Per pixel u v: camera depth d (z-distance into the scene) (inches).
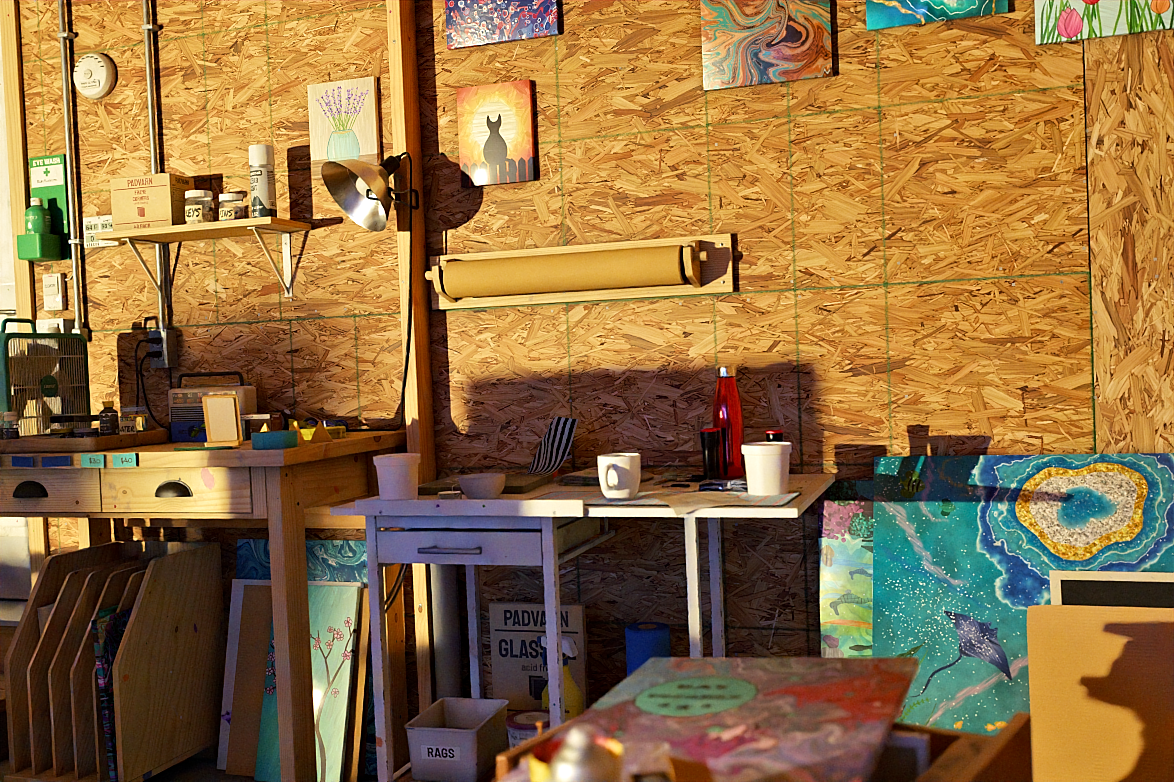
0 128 140.57
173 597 117.69
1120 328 97.20
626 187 110.66
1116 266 97.10
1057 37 97.17
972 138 100.38
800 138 105.15
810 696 58.63
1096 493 96.16
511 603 108.48
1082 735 86.75
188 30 125.98
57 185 132.19
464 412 117.13
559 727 59.91
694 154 108.38
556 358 113.68
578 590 113.92
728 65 106.26
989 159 100.00
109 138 129.96
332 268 121.39
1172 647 87.86
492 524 91.23
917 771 53.55
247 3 123.43
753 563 108.15
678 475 102.98
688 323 109.23
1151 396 96.64
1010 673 92.01
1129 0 95.29
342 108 119.39
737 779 48.63
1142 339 96.69
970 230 100.74
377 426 120.42
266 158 118.05
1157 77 95.53
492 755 98.83
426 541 93.09
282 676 99.23
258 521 123.86
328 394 122.16
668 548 110.76
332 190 113.31
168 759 116.21
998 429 100.66
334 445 104.42
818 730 53.48
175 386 128.43
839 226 104.34
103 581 119.64
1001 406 100.50
